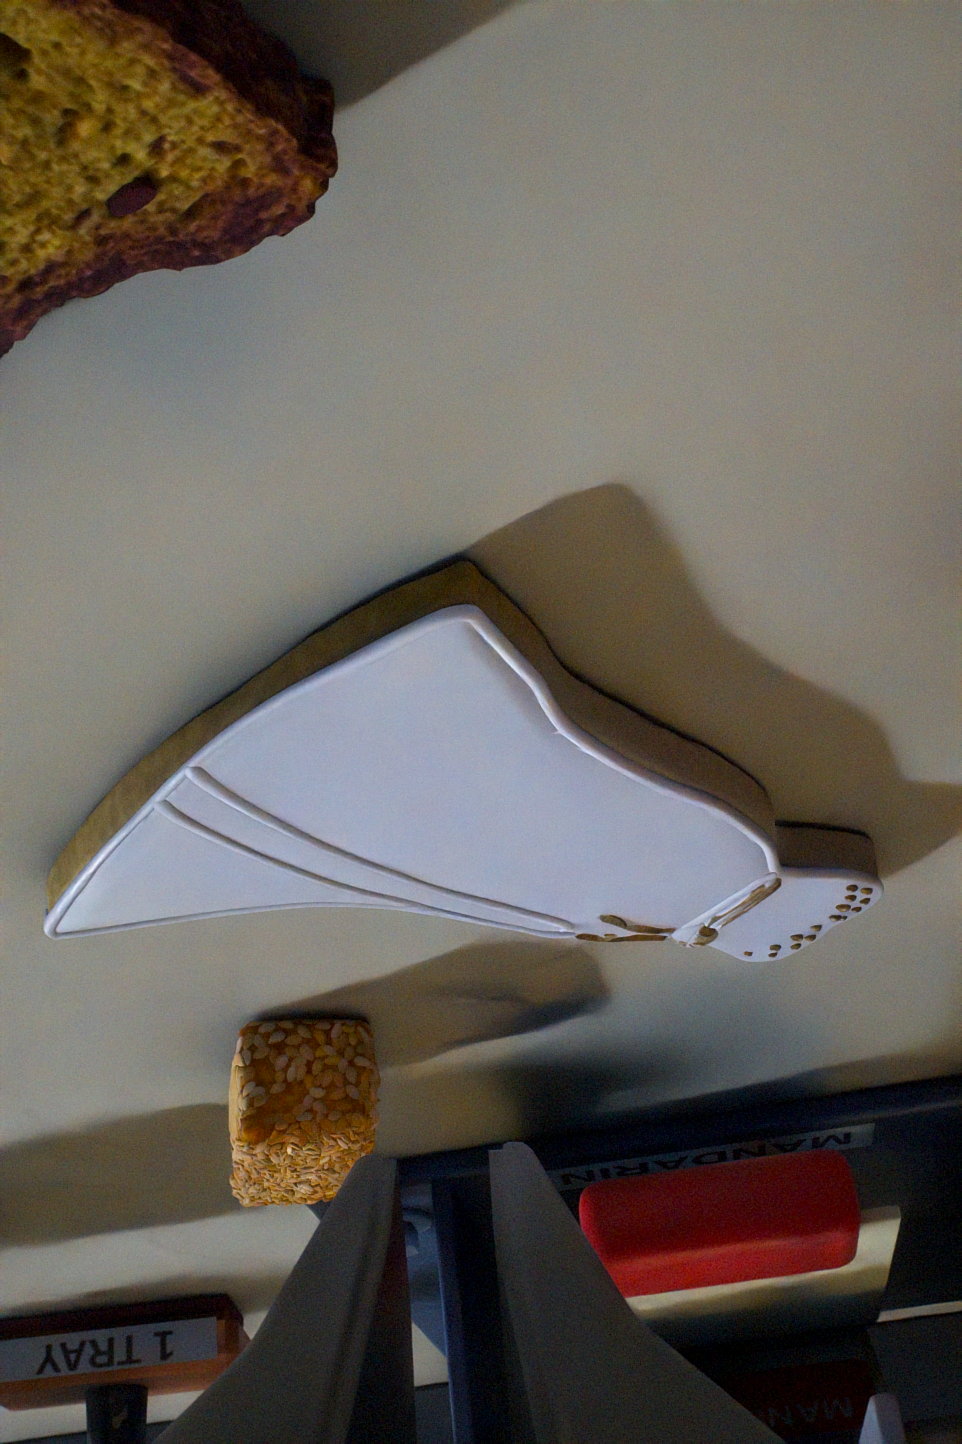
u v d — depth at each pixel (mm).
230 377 157
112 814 214
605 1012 300
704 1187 274
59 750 208
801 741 225
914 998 310
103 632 188
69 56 116
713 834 225
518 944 271
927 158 143
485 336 155
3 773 211
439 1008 291
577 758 205
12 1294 420
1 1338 436
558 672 199
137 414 159
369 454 168
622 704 212
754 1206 272
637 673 207
